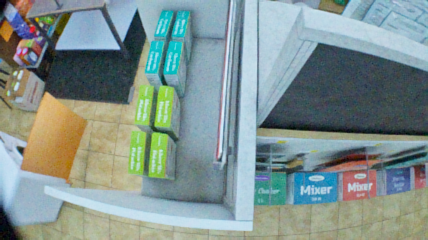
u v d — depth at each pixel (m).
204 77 0.923
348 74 0.310
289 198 1.348
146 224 1.708
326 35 0.213
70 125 1.547
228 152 0.557
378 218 1.929
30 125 1.794
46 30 1.804
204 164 0.811
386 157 0.879
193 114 0.867
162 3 0.774
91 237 1.564
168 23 0.770
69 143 1.573
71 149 1.617
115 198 0.457
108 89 2.058
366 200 1.987
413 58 0.223
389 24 0.350
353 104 0.417
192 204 0.639
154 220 0.342
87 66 2.110
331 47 0.254
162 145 0.630
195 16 0.853
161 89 0.684
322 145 0.601
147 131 0.716
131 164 0.599
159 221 0.342
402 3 0.351
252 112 0.426
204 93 0.900
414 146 0.651
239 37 0.726
